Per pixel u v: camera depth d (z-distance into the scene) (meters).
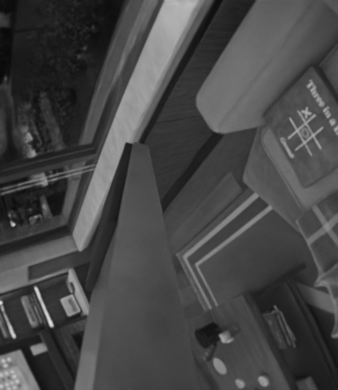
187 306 2.733
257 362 1.431
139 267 0.061
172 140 1.698
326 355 1.441
